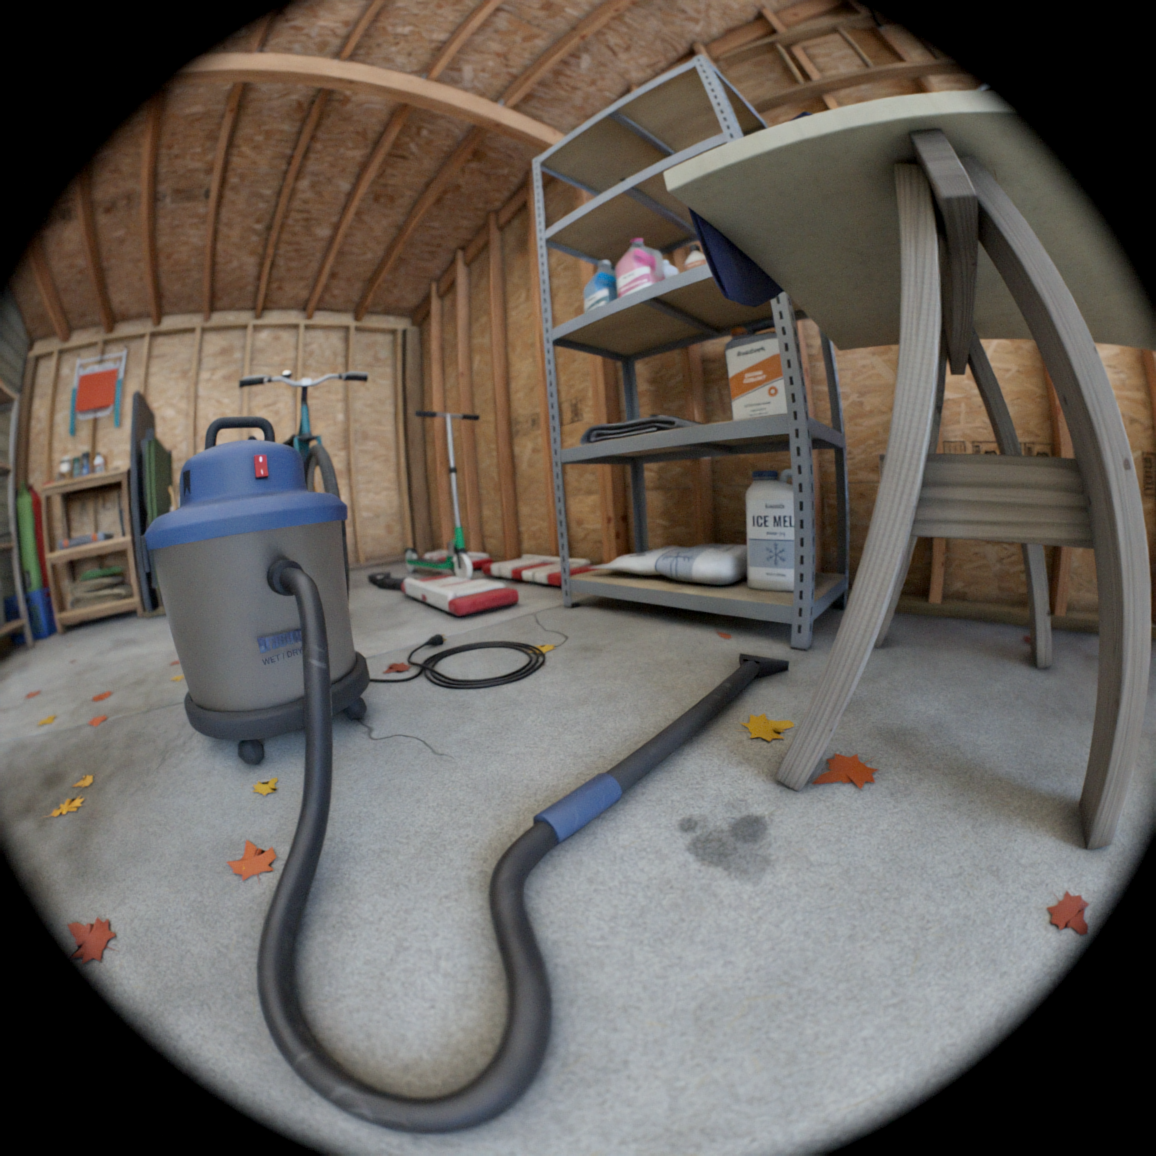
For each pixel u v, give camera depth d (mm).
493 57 891
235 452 494
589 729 643
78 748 400
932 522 353
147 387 1755
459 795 487
